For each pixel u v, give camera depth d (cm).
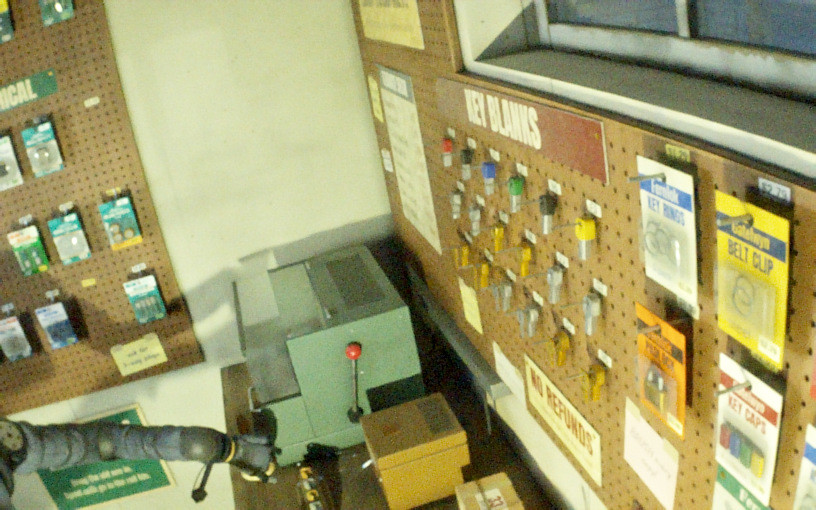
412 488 137.9
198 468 218.4
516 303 118.9
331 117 194.1
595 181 79.6
